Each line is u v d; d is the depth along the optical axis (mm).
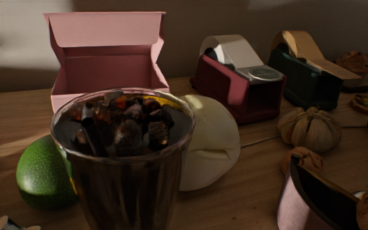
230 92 463
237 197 320
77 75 502
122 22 361
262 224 287
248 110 463
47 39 534
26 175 255
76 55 480
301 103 506
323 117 397
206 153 280
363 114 513
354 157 395
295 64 525
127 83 532
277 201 316
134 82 534
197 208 303
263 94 495
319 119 395
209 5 604
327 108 510
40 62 548
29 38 523
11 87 552
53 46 368
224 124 292
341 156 396
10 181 325
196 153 278
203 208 303
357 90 592
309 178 269
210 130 282
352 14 735
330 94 515
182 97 318
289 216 257
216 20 624
